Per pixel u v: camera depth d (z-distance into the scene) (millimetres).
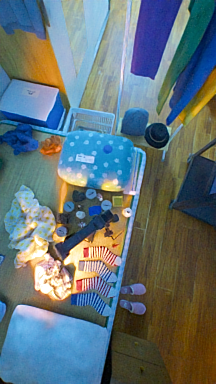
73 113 1821
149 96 2014
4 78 1464
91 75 2121
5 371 927
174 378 1350
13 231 1137
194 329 1426
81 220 1184
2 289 1094
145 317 1460
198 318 1445
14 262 1074
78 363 889
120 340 1279
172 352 1393
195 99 1058
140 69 1011
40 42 1100
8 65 1366
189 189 1526
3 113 1466
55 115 1519
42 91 1430
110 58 2177
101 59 2178
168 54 2159
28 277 1106
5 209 1223
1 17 934
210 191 1041
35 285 1082
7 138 1321
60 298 1043
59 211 1205
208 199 986
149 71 1010
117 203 1200
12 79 1473
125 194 1219
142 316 1463
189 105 1115
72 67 1524
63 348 900
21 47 1172
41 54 1186
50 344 897
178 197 1506
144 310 1441
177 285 1512
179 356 1384
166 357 1386
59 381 878
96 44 2128
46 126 1471
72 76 1572
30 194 1186
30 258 1118
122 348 1202
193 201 1163
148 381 992
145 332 1433
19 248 1045
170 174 1767
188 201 1248
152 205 1695
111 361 1075
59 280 1040
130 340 1309
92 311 1045
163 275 1536
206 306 1464
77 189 1241
